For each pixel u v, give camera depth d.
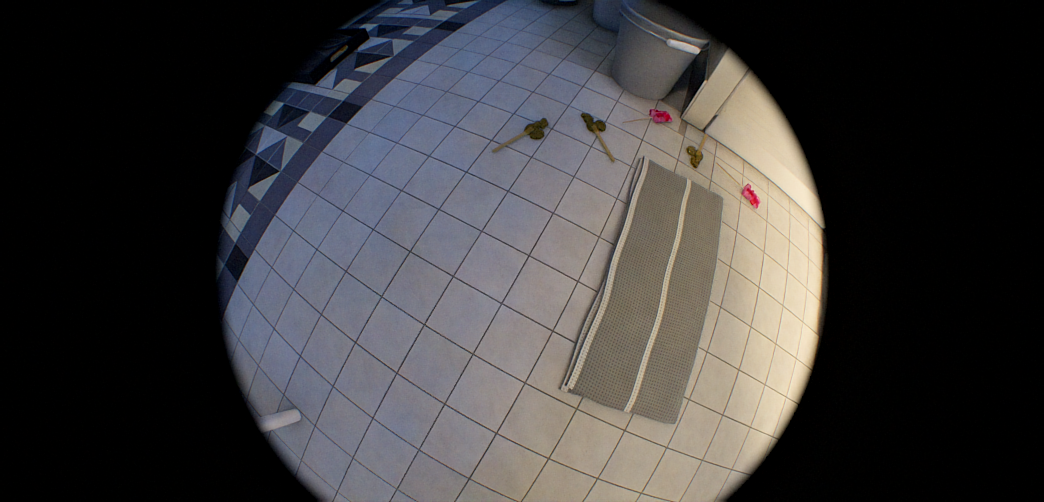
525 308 0.491
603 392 0.445
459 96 0.630
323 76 0.673
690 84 0.660
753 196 0.560
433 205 0.540
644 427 0.436
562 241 0.527
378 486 0.388
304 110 0.629
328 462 0.392
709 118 0.585
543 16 0.778
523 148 0.585
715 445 0.422
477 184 0.556
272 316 0.464
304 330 0.461
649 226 0.537
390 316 0.478
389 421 0.426
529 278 0.506
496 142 0.590
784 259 0.540
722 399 0.449
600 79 0.669
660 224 0.539
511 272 0.508
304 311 0.471
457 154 0.576
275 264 0.495
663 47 0.471
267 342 0.448
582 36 0.741
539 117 0.614
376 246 0.513
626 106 0.641
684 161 0.599
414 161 0.570
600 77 0.672
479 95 0.632
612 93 0.653
